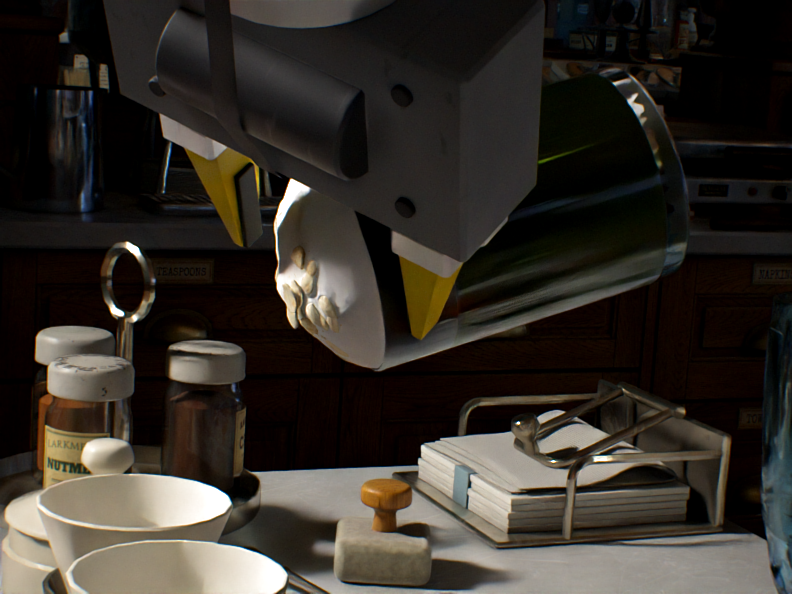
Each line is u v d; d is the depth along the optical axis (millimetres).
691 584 970
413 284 515
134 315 966
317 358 2452
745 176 2860
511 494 1032
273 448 2454
